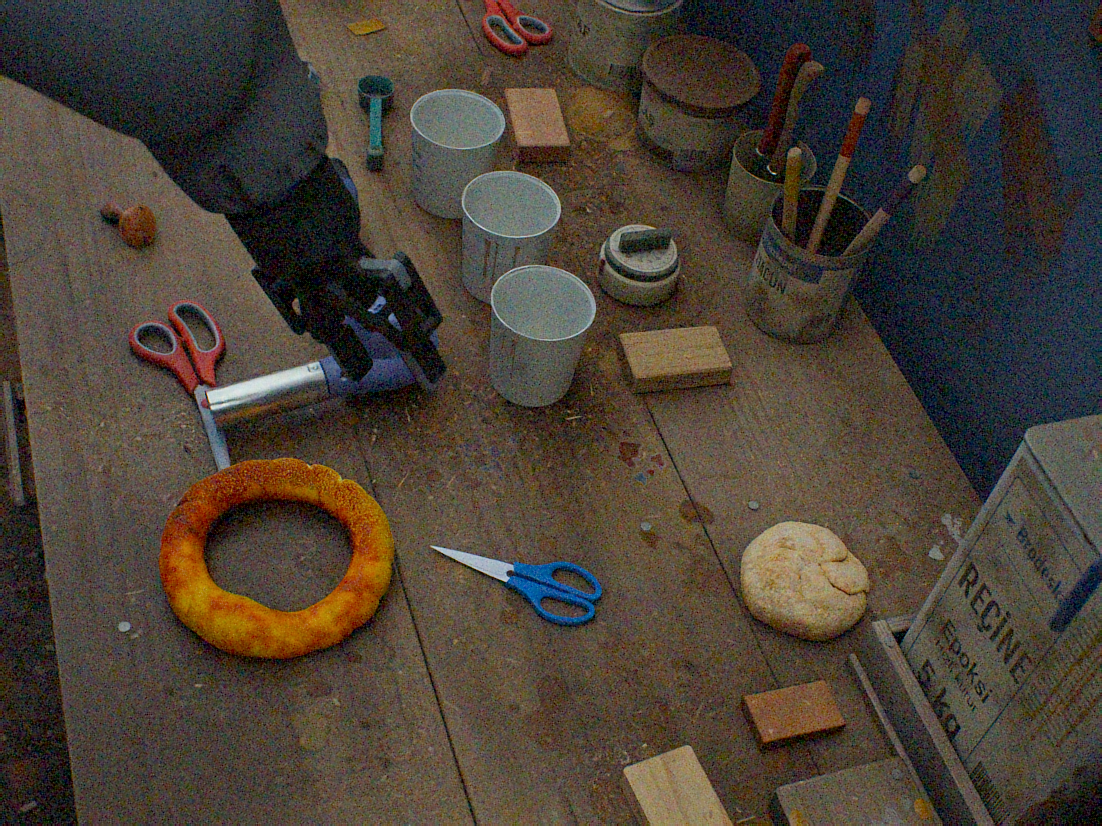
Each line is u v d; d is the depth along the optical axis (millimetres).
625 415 1263
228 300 1284
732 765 1052
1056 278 1181
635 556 1164
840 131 1468
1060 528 874
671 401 1283
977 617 974
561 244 1398
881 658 1079
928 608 1033
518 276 1233
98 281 1277
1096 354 1149
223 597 1040
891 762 1039
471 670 1073
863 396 1322
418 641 1084
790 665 1117
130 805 966
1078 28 1111
